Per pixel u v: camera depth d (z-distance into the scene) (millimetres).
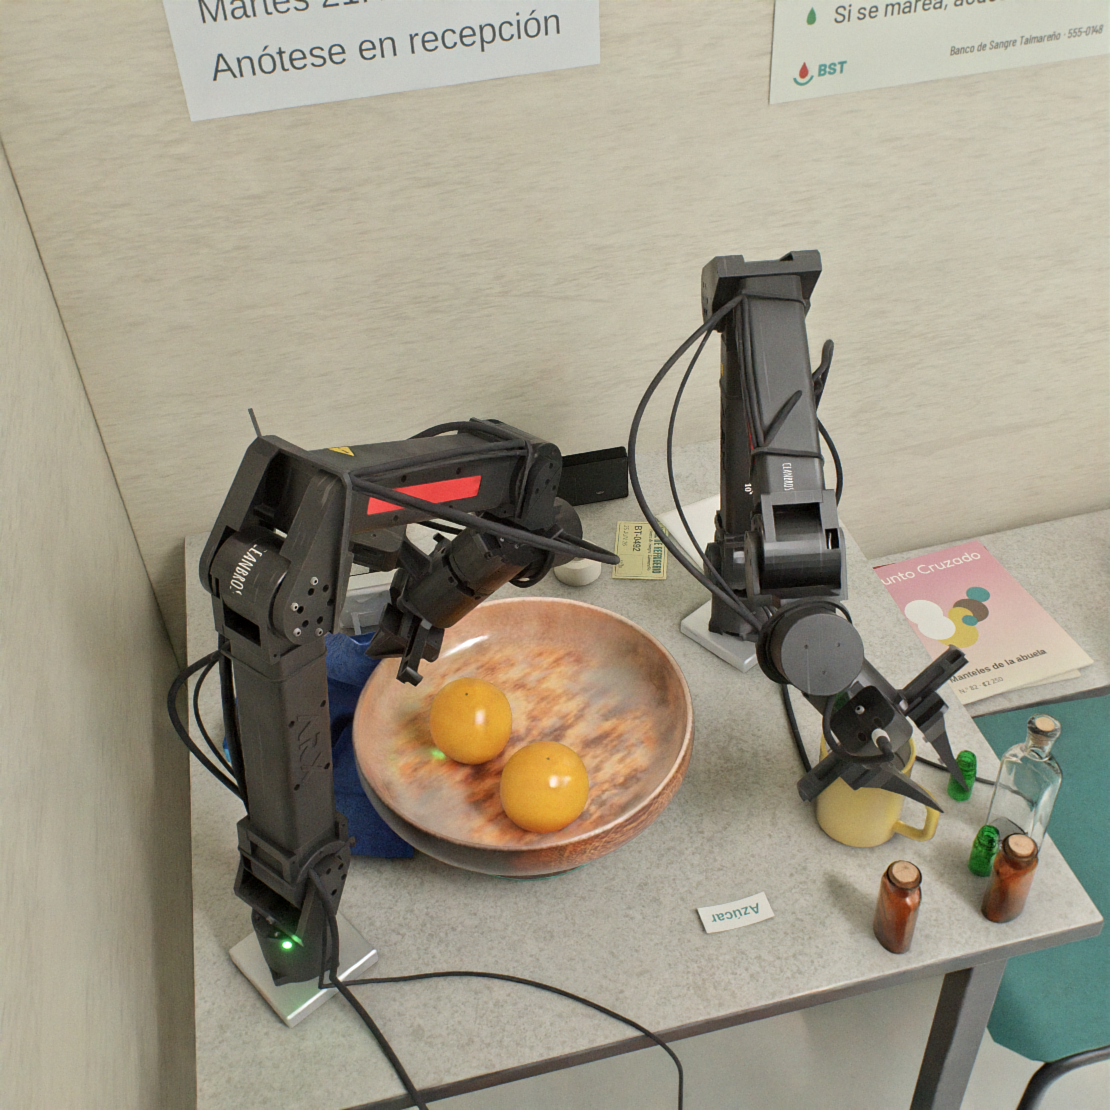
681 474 1570
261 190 1333
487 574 1054
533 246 1450
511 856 1014
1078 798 1532
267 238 1367
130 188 1299
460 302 1471
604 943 1079
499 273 1461
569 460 1494
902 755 1128
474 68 1308
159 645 1586
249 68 1254
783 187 1482
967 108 1478
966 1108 1704
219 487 1545
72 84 1224
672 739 1131
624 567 1441
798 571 999
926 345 1679
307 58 1262
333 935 998
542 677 1208
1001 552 1869
